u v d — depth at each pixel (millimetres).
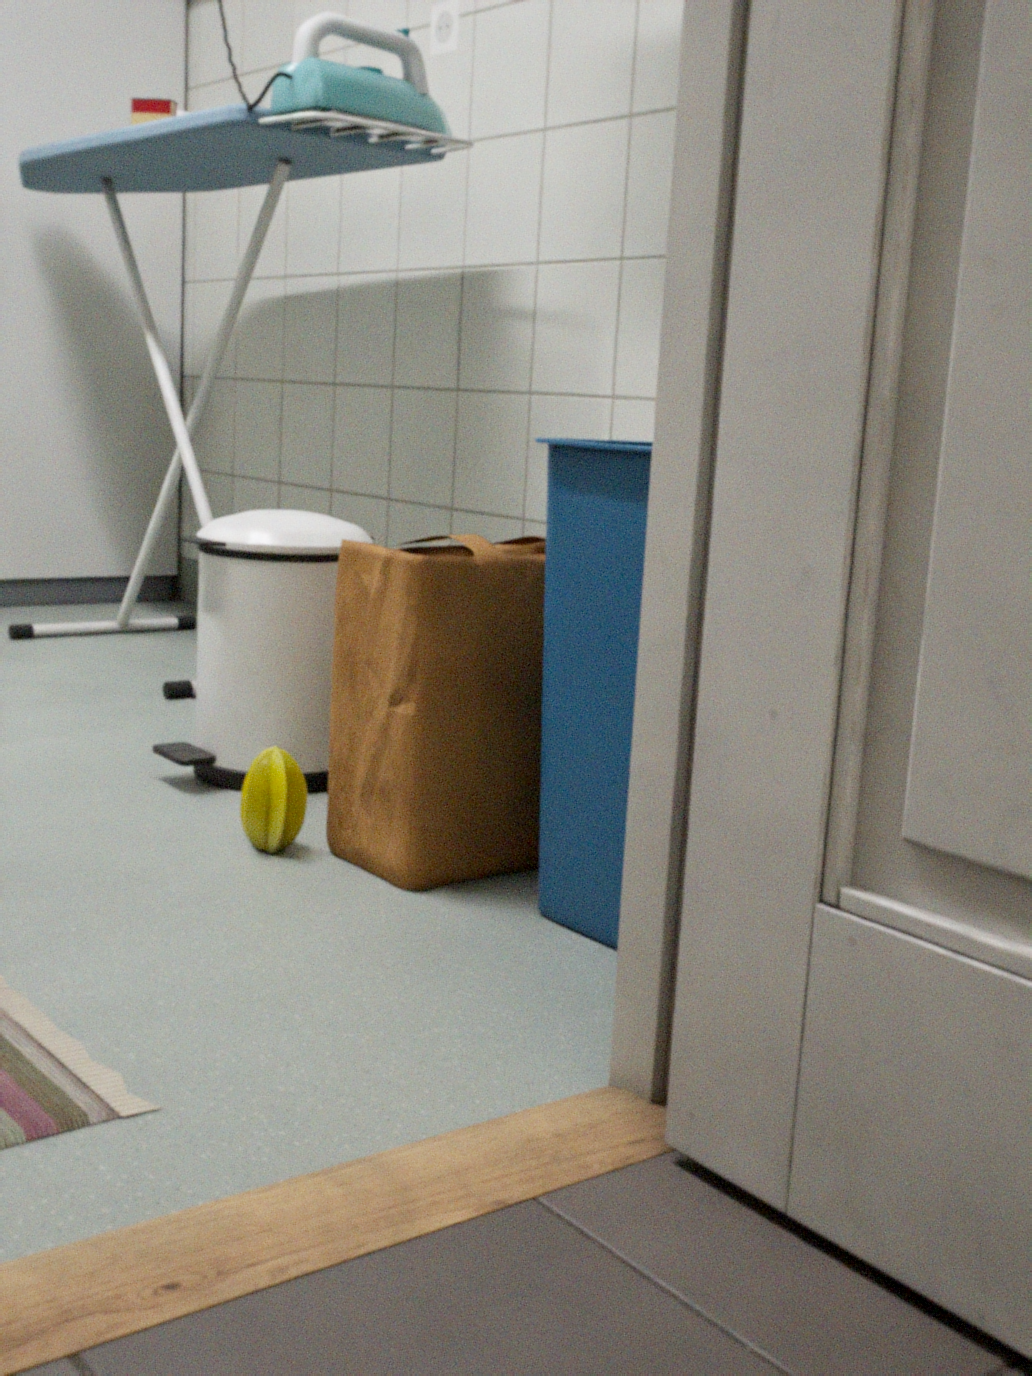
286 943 1414
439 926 1482
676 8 2193
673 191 1038
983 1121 840
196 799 1884
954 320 831
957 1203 857
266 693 1905
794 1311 878
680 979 1022
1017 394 802
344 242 2917
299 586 1887
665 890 1091
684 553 1053
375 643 1601
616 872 1427
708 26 1003
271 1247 904
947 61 828
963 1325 874
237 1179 990
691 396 1038
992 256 808
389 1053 1191
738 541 954
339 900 1541
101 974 1316
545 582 1474
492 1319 855
